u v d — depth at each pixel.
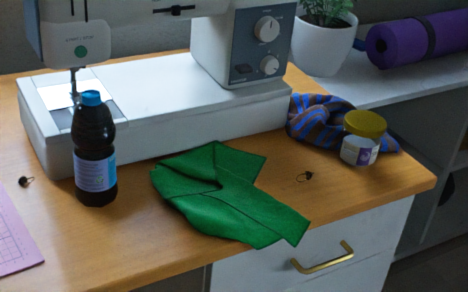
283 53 0.922
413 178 0.919
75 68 0.826
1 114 0.957
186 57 1.001
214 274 0.801
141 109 0.847
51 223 0.759
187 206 0.782
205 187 0.841
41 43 0.744
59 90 0.870
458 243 1.919
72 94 0.845
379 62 1.410
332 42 1.278
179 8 0.791
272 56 0.906
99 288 0.679
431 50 1.415
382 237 0.978
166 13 0.796
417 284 1.749
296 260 0.873
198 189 0.834
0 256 0.699
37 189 0.811
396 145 0.975
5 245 0.715
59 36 0.736
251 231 0.773
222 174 0.869
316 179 0.892
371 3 1.657
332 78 1.356
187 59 0.995
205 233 0.760
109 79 0.912
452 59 1.511
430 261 1.836
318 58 1.303
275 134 0.986
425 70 1.440
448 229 1.856
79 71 0.924
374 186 0.892
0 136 0.906
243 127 0.938
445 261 1.842
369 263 1.005
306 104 1.004
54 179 0.813
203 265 0.753
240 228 0.771
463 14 1.481
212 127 0.904
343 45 1.293
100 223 0.767
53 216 0.770
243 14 0.842
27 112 0.848
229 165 0.898
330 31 1.261
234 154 0.923
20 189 0.808
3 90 1.019
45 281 0.679
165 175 0.849
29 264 0.693
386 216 0.946
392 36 1.355
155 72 0.945
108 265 0.708
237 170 0.890
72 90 0.853
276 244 0.835
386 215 0.945
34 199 0.794
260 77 0.925
